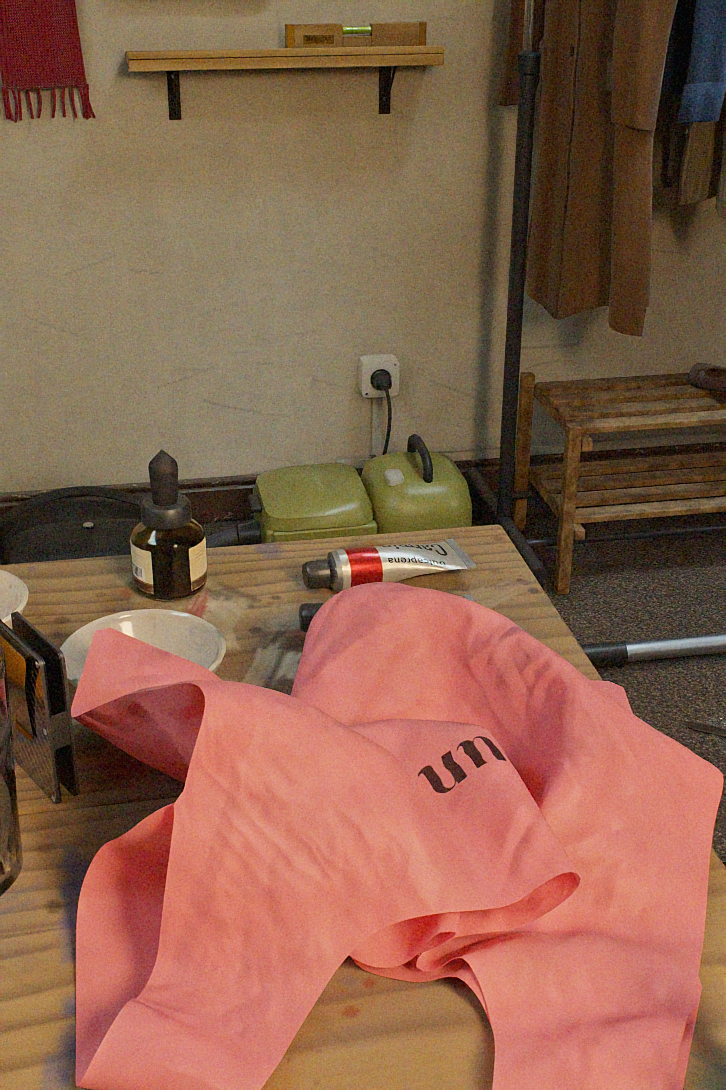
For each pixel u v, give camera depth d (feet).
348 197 7.833
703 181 7.160
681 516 8.650
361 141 7.705
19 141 7.355
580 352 8.551
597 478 8.086
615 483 8.033
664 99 7.494
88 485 8.319
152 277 7.823
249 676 2.305
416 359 8.361
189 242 7.774
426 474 7.449
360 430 8.502
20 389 7.969
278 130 7.590
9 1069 1.548
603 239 6.992
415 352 8.339
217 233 7.781
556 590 7.707
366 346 8.261
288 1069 1.550
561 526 7.524
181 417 8.237
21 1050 1.573
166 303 7.906
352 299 8.111
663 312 8.538
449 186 7.917
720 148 7.031
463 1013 1.626
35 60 7.103
